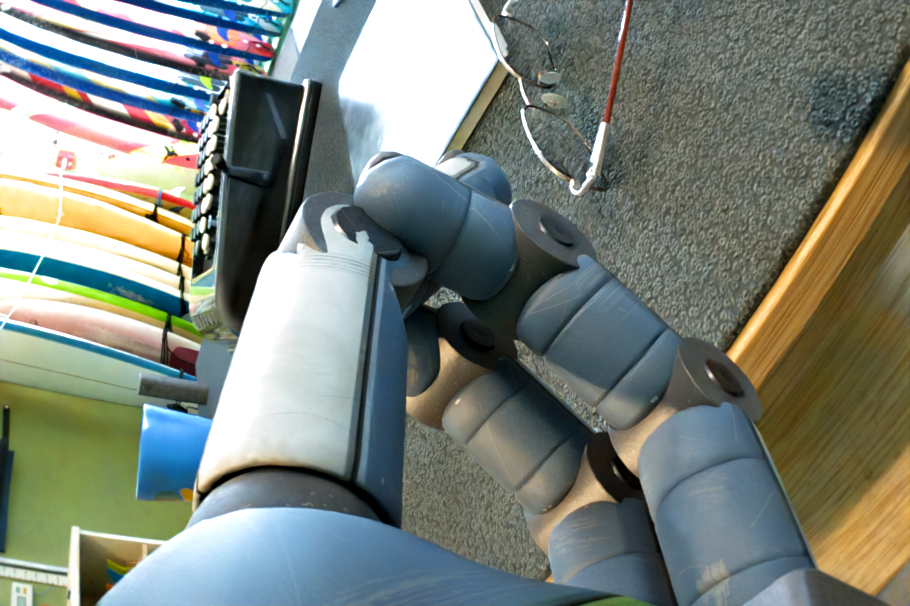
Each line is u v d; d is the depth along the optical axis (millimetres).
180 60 4688
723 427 100
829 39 219
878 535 663
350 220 108
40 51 4343
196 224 745
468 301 121
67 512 3169
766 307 237
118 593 51
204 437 653
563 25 366
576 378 114
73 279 3888
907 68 196
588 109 336
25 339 3221
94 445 3575
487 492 351
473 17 434
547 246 114
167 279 4070
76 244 4026
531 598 56
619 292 114
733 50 259
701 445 98
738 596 80
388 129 519
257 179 688
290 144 714
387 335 94
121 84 4738
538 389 126
